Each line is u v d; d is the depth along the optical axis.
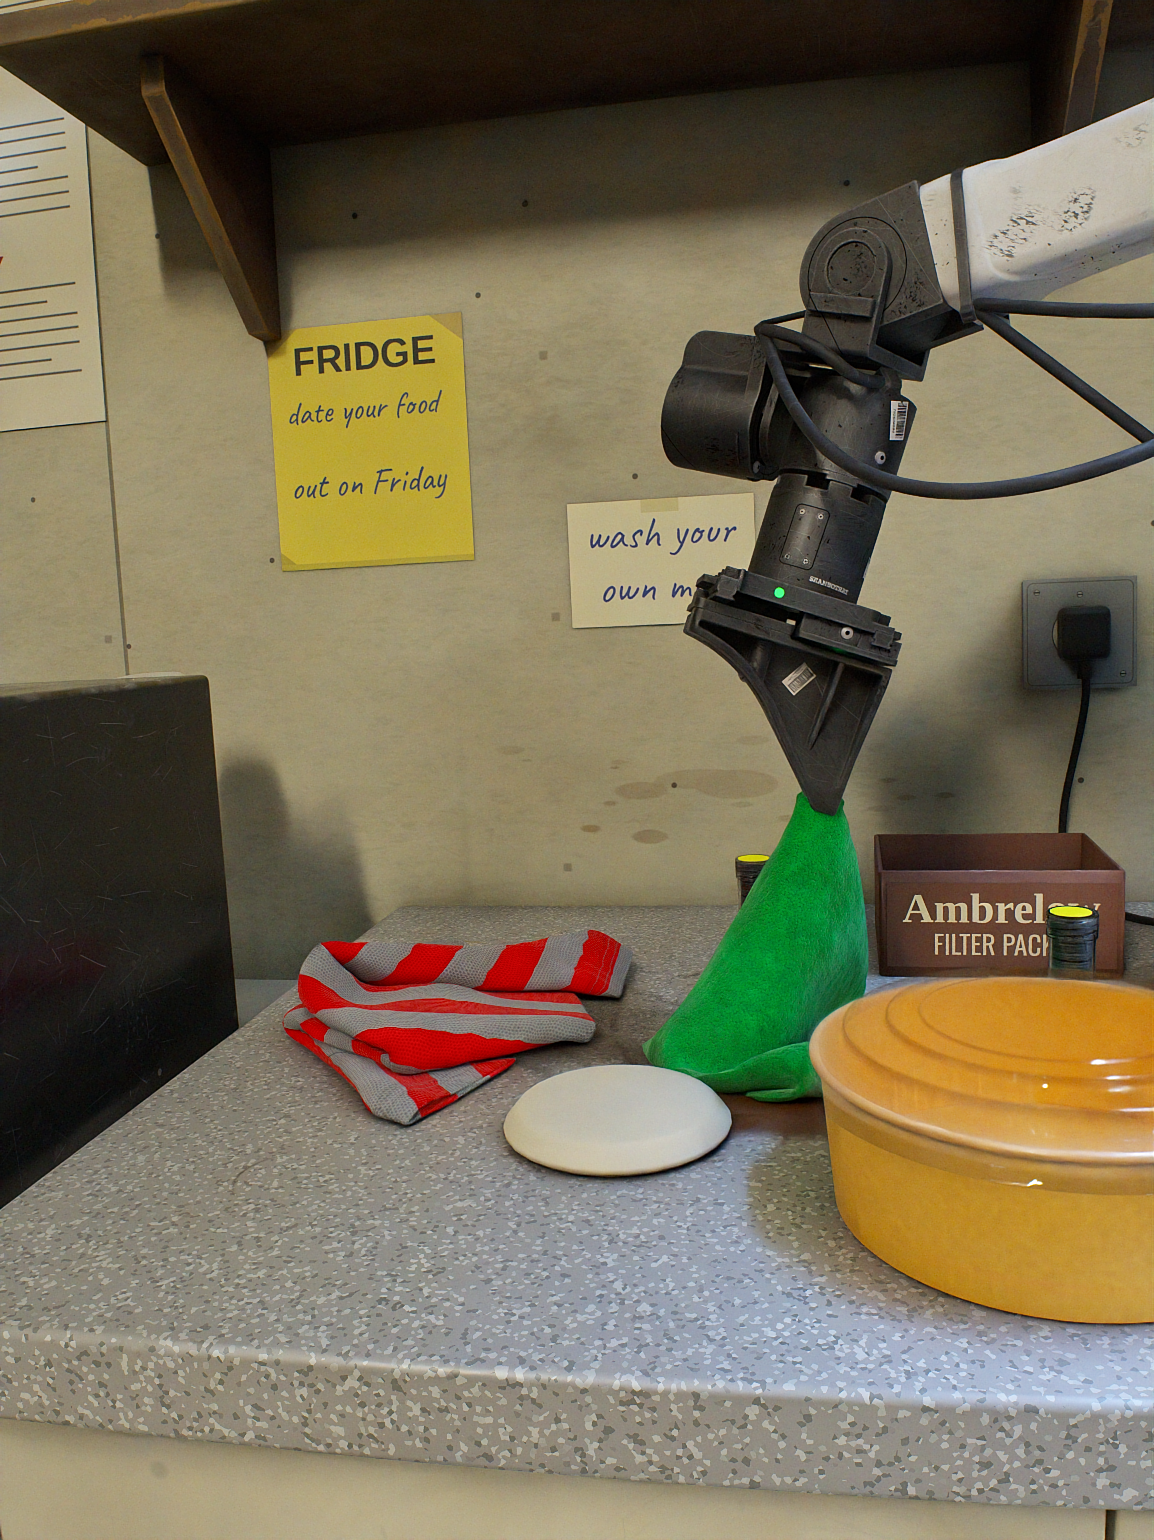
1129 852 0.908
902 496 0.903
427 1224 0.463
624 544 0.942
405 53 0.800
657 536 0.937
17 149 0.986
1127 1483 0.337
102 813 0.671
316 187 0.949
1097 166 0.478
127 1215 0.478
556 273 0.925
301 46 0.781
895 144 0.870
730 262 0.902
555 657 0.965
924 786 0.928
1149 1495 0.336
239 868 1.038
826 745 0.586
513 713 0.977
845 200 0.882
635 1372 0.363
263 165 0.936
